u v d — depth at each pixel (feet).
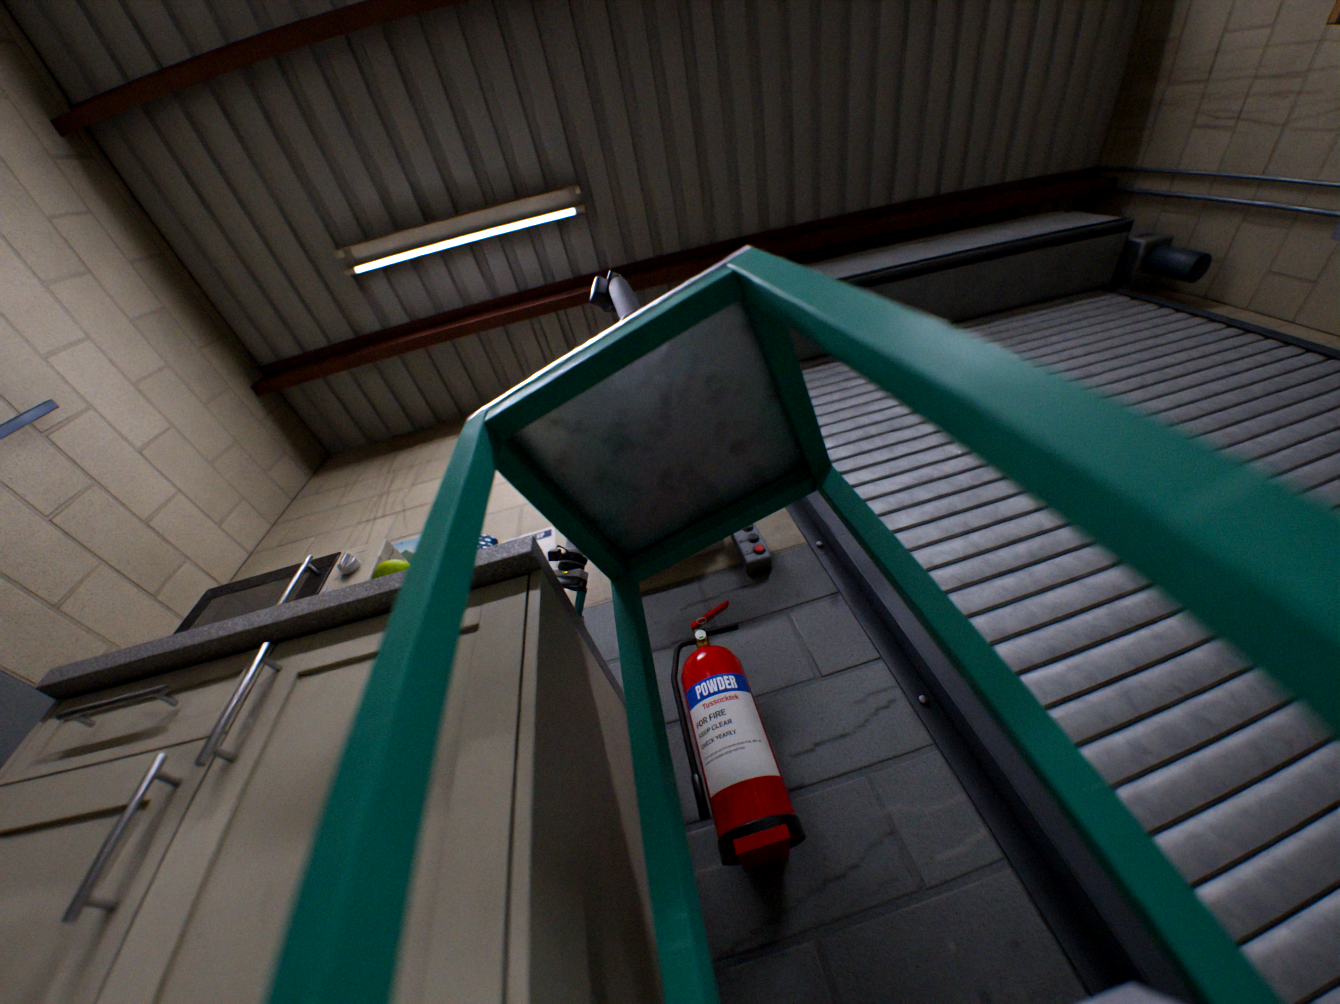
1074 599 3.123
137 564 4.525
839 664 3.302
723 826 2.262
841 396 6.021
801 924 2.208
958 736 2.743
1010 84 6.700
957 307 7.032
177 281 5.808
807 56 6.035
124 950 1.130
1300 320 5.699
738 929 2.240
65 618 3.737
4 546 3.392
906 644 3.174
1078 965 1.841
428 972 1.040
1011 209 8.040
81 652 3.791
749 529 4.315
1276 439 3.894
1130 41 6.536
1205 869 1.873
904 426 5.229
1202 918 0.784
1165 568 0.425
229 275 6.138
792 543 4.347
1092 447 0.486
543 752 1.538
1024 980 1.863
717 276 1.539
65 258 4.352
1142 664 2.678
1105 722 2.478
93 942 1.151
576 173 6.435
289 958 0.505
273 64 4.895
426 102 5.507
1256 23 5.057
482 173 6.193
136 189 5.245
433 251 6.469
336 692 1.817
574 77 5.688
